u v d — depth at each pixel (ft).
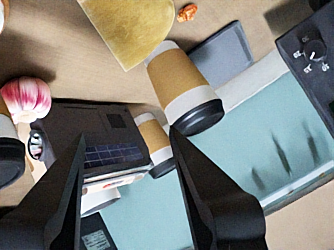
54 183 0.442
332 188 1.762
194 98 1.094
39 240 0.342
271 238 1.916
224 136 2.138
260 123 2.032
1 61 0.837
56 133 1.097
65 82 1.127
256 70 1.999
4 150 0.589
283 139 1.961
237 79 2.055
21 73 0.939
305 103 1.903
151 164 1.484
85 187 1.148
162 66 1.153
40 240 0.342
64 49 0.951
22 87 0.875
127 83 1.394
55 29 0.846
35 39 0.838
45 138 1.043
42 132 1.054
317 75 1.194
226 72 1.845
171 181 2.303
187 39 1.294
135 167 1.359
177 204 2.276
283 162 1.956
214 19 1.244
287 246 1.866
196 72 1.153
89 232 1.807
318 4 1.349
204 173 0.455
